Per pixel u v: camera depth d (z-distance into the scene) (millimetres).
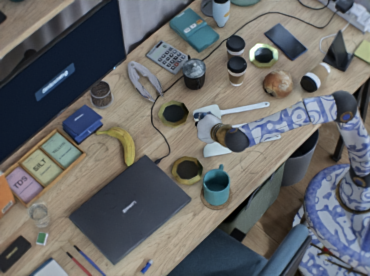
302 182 3527
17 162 2734
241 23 3023
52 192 2700
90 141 2792
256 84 2889
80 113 2787
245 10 3053
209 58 2948
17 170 2732
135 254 2586
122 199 2657
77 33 2369
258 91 2874
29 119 2456
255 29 3008
